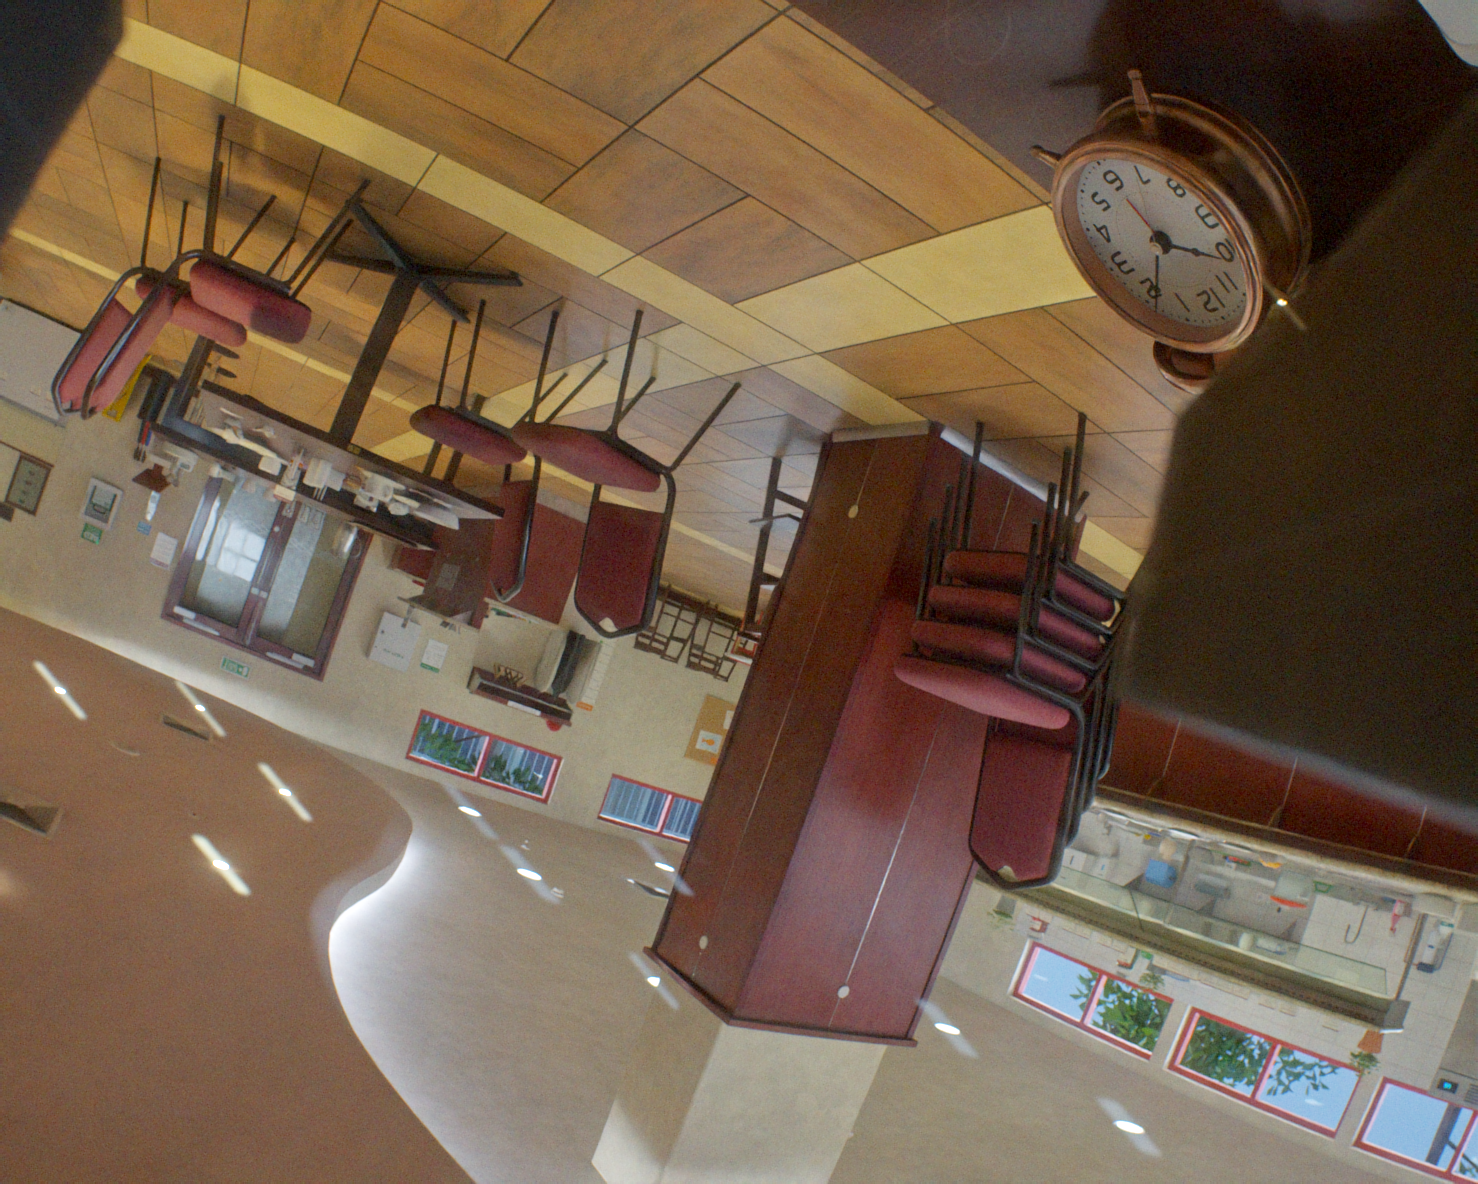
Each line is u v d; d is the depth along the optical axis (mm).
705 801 3495
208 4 1853
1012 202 1812
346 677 9901
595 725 11245
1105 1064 7125
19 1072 1805
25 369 7555
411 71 2013
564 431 3114
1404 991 5398
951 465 3211
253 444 3330
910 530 3133
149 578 8858
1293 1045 6040
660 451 4957
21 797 3580
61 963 2502
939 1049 6460
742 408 3790
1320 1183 4667
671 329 3206
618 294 3050
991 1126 4993
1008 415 2896
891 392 3073
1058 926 8346
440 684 10389
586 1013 5004
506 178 2458
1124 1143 5104
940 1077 5767
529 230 2762
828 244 2271
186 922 3399
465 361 4502
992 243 1993
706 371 3506
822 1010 3080
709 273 2669
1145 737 4795
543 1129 3413
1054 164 407
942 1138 4621
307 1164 2175
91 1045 2158
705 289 2788
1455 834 3179
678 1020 3179
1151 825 4797
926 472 3154
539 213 2622
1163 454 2707
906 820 3193
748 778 3344
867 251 2236
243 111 2426
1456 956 5156
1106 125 375
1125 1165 4689
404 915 5452
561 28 1711
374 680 10045
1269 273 340
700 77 1759
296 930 3922
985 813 3001
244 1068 2532
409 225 2998
